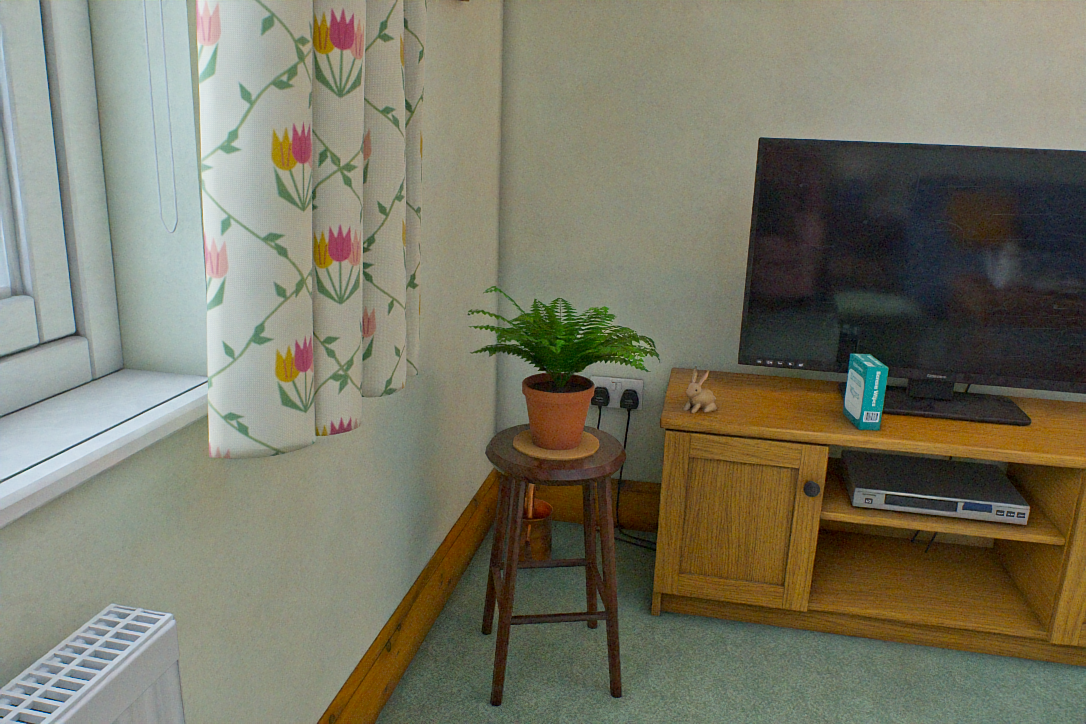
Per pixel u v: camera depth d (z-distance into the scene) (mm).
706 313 2212
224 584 1064
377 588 1598
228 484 1055
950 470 1942
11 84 836
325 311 879
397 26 947
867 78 1987
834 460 2122
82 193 928
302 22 765
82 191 928
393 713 1617
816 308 1941
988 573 2030
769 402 1950
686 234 2170
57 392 917
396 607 1712
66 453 763
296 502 1242
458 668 1759
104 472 829
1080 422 1875
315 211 851
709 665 1794
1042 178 1770
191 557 988
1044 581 1821
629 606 2010
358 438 1450
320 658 1369
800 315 1953
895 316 1907
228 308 801
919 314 1895
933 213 1835
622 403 2283
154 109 929
